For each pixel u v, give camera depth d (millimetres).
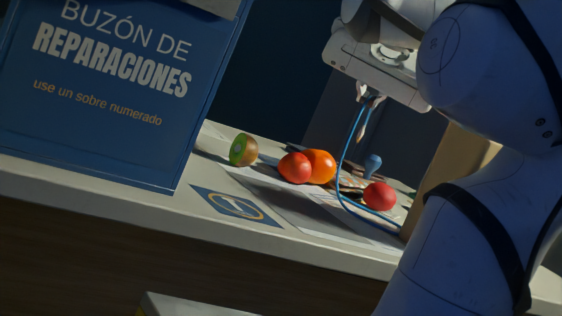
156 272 1342
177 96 928
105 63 875
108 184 909
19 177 822
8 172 815
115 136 909
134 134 919
